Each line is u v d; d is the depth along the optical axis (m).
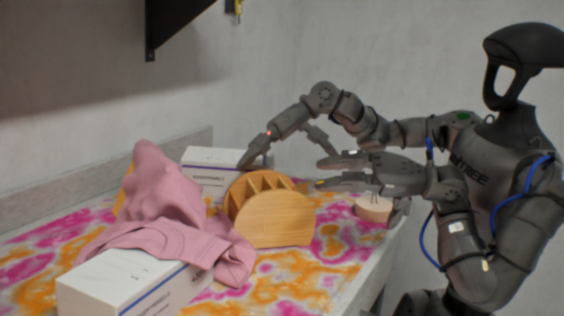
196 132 1.252
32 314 0.631
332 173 1.823
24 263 0.740
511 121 0.811
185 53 1.185
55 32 0.852
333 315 0.684
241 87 1.458
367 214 0.978
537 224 0.680
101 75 0.967
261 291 0.723
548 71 1.400
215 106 1.356
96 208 0.936
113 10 0.956
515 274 0.678
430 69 1.555
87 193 0.966
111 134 1.027
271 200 0.809
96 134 0.990
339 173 1.809
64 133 0.919
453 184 0.735
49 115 0.880
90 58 0.933
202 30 1.225
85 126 0.960
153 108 1.127
